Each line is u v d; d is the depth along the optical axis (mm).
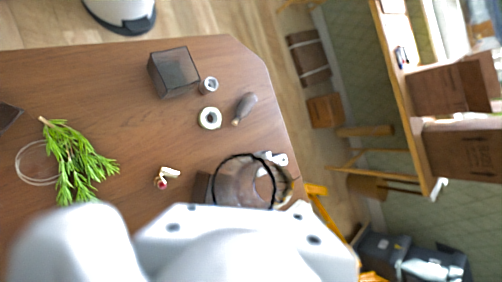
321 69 1919
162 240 88
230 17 1486
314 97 1759
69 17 958
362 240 1826
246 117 541
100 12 962
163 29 1199
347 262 83
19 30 857
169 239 88
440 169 1237
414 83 1220
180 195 422
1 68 304
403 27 1330
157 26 1182
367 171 1535
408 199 1855
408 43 1346
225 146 495
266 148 565
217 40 523
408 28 1386
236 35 1495
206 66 495
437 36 1406
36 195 307
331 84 2100
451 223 1643
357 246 1789
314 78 1841
